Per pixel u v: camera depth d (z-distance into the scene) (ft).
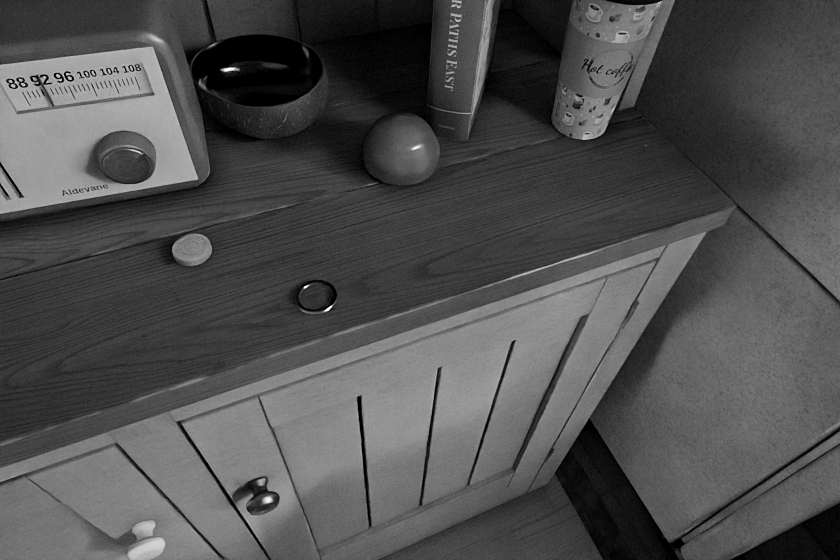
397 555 3.504
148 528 1.820
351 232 1.612
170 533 1.968
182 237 1.538
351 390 1.728
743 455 2.691
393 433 2.176
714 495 2.969
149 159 1.471
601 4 1.557
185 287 1.468
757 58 2.058
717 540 3.051
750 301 2.397
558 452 3.299
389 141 1.649
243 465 1.809
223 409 1.522
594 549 3.576
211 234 1.585
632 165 1.851
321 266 1.531
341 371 1.619
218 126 1.881
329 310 1.443
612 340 2.319
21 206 1.524
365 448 2.185
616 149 1.898
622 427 3.618
